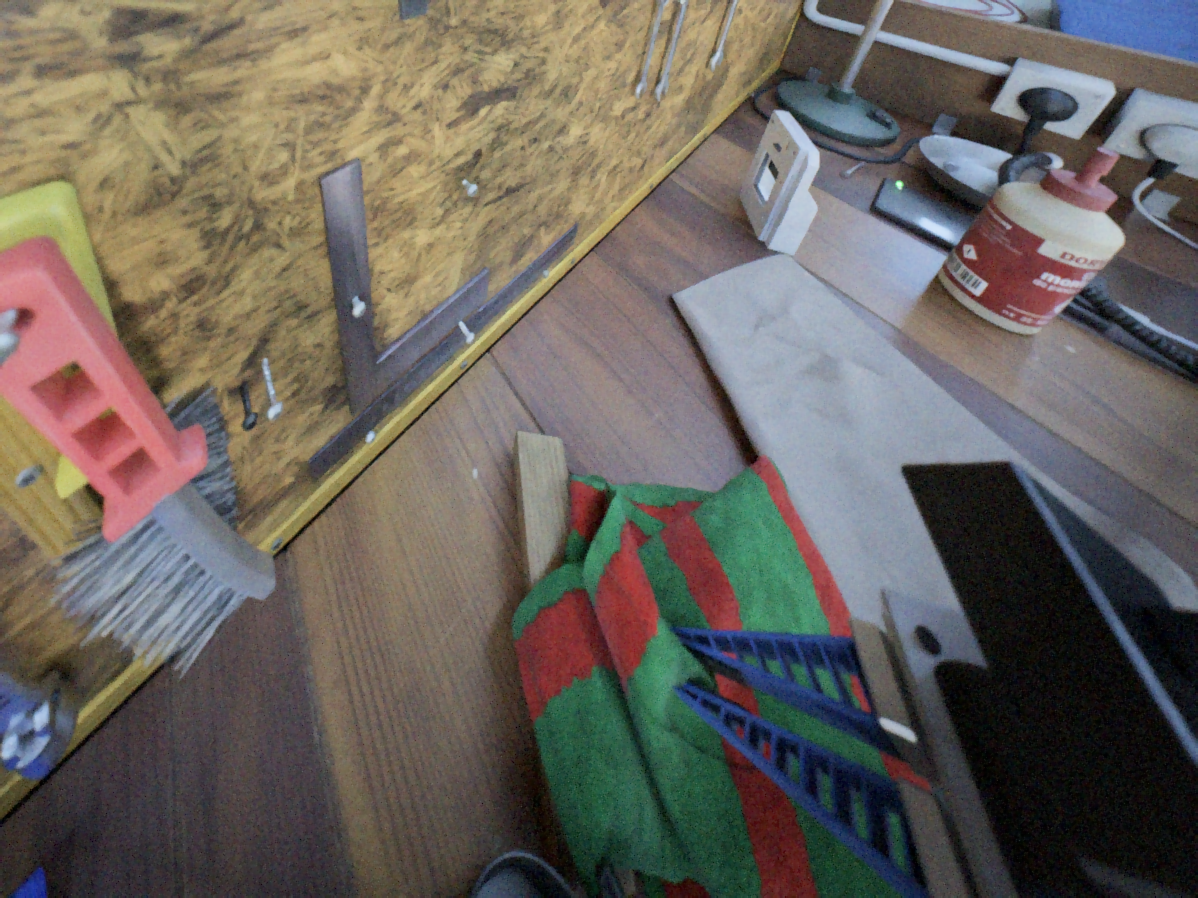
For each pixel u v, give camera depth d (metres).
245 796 0.199
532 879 0.174
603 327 0.377
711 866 0.167
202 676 0.227
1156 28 0.624
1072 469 0.289
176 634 0.184
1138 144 0.451
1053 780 0.093
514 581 0.253
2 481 0.143
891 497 0.278
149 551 0.154
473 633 0.237
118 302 0.150
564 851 0.172
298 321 0.210
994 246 0.362
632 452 0.303
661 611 0.213
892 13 0.616
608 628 0.201
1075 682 0.097
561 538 0.247
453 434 0.314
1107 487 0.281
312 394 0.237
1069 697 0.096
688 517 0.243
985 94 0.558
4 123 0.114
